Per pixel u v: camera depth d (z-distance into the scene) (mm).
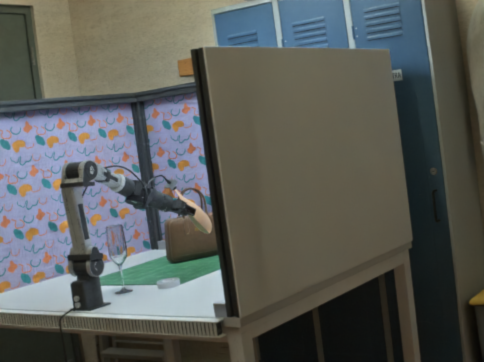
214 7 3754
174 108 3430
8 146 2968
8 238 2941
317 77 2441
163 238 3561
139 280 2793
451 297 2964
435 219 2920
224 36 3331
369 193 2660
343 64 2578
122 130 3461
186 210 2742
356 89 2637
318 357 3296
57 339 4037
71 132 3226
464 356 2965
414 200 2992
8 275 2929
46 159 3113
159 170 3521
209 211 3400
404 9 2914
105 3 4093
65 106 3155
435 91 2895
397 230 2811
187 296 2422
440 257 2967
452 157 2982
